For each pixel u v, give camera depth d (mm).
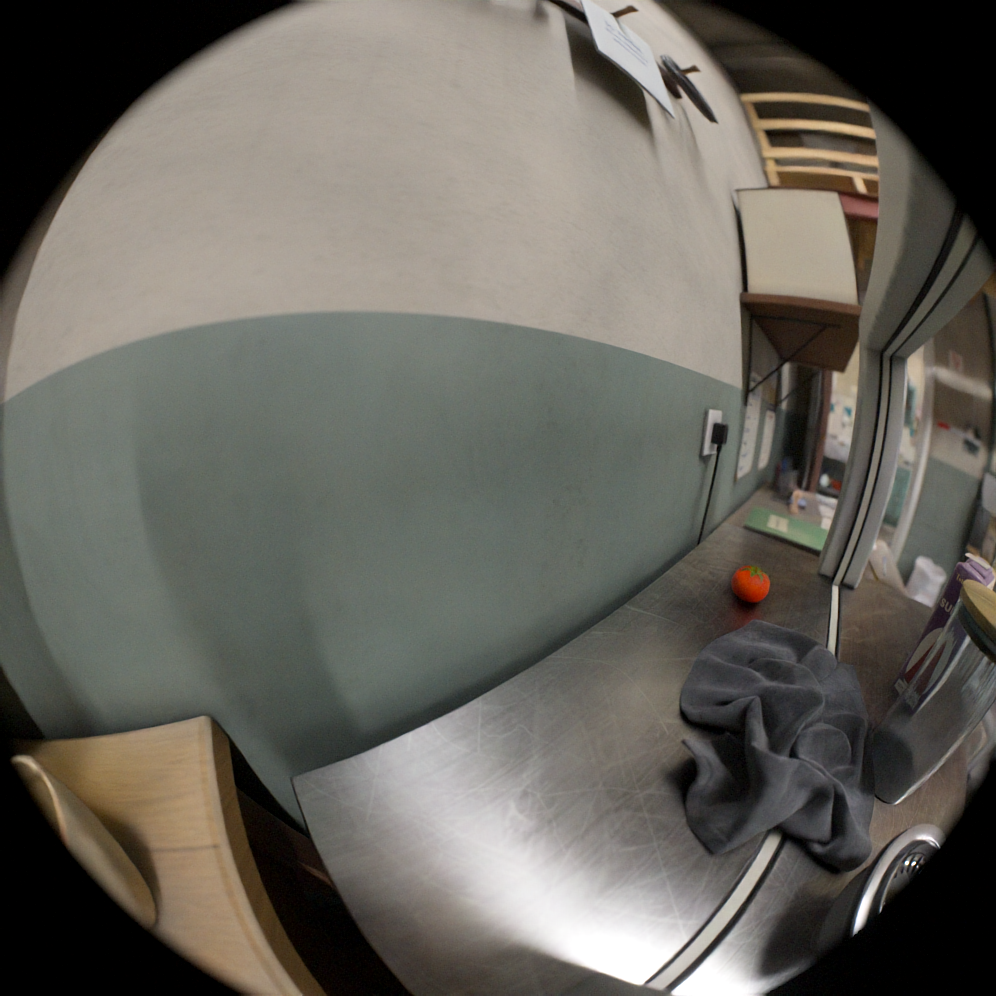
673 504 495
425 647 261
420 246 159
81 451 73
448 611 265
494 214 176
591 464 323
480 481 245
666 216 290
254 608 164
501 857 130
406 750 206
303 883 146
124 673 102
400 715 267
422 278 169
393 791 171
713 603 375
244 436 139
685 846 118
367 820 146
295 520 170
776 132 670
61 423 58
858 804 75
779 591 381
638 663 294
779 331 621
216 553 143
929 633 123
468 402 218
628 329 300
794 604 347
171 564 124
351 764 186
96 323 58
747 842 103
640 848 126
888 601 295
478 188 161
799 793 108
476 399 221
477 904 97
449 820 155
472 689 319
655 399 369
